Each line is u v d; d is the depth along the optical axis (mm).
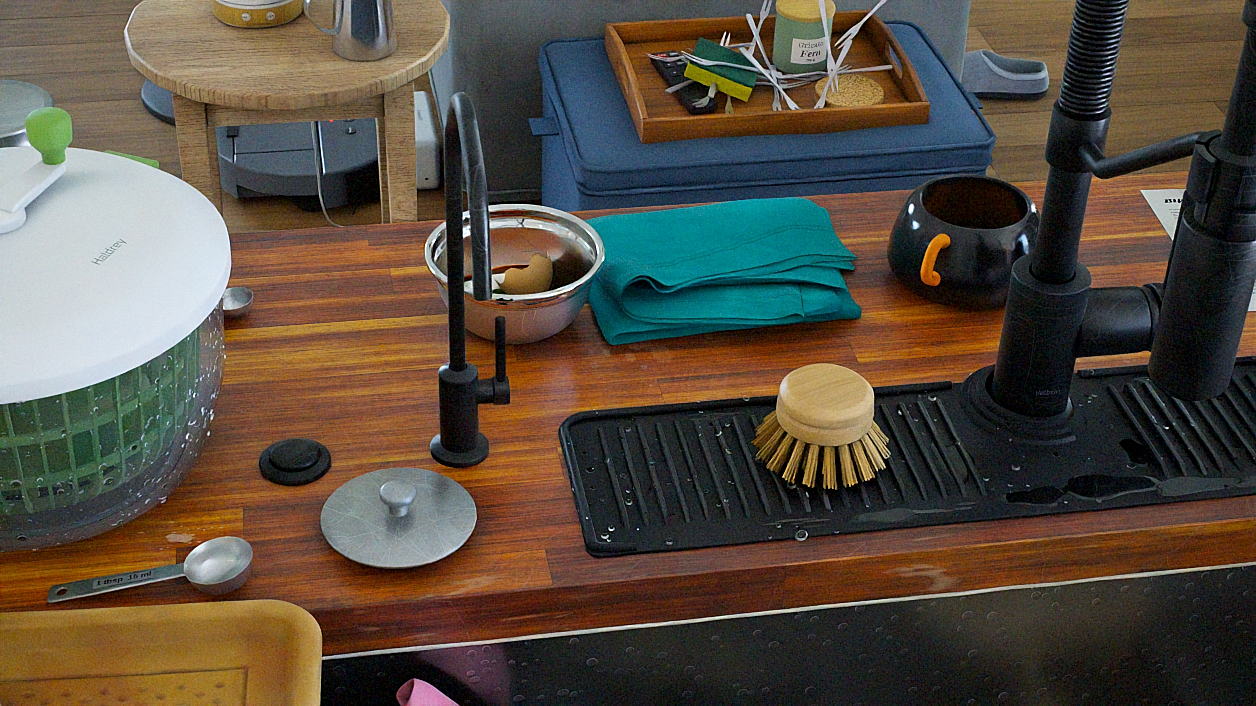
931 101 2813
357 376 1300
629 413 1268
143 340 1072
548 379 1304
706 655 1192
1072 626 1237
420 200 3309
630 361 1325
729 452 1232
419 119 3341
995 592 1207
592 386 1299
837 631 1201
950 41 3152
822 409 1190
